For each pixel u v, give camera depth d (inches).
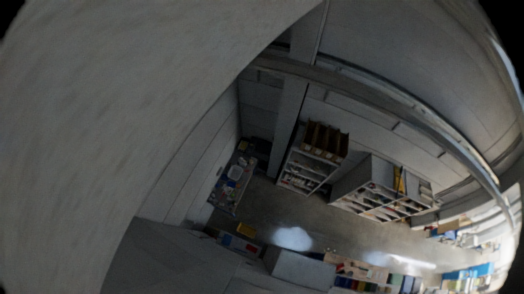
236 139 157.78
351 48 58.13
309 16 43.04
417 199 88.28
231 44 5.12
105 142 2.35
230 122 127.51
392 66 53.22
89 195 2.22
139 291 16.02
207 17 3.34
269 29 7.72
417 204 97.58
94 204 2.37
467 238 93.14
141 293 15.86
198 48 3.74
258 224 159.62
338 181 163.06
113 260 18.98
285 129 106.60
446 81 37.39
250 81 104.63
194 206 117.40
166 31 2.53
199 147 95.69
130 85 2.44
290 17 10.55
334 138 107.17
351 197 135.67
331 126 108.18
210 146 109.61
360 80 69.86
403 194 91.35
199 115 5.28
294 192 176.28
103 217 2.65
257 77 98.13
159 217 76.97
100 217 2.56
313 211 165.09
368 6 36.96
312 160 126.88
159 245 43.03
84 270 2.04
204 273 39.83
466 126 41.54
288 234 153.98
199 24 3.26
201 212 135.52
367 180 103.24
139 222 53.81
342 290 85.51
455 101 39.63
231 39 4.95
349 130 102.88
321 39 61.65
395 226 148.79
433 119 57.63
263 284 53.18
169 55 2.99
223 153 138.16
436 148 68.84
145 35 2.15
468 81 25.96
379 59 54.62
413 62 44.35
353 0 38.18
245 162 152.84
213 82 5.23
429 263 113.99
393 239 141.18
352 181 128.79
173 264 34.69
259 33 6.80
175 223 96.12
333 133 110.84
